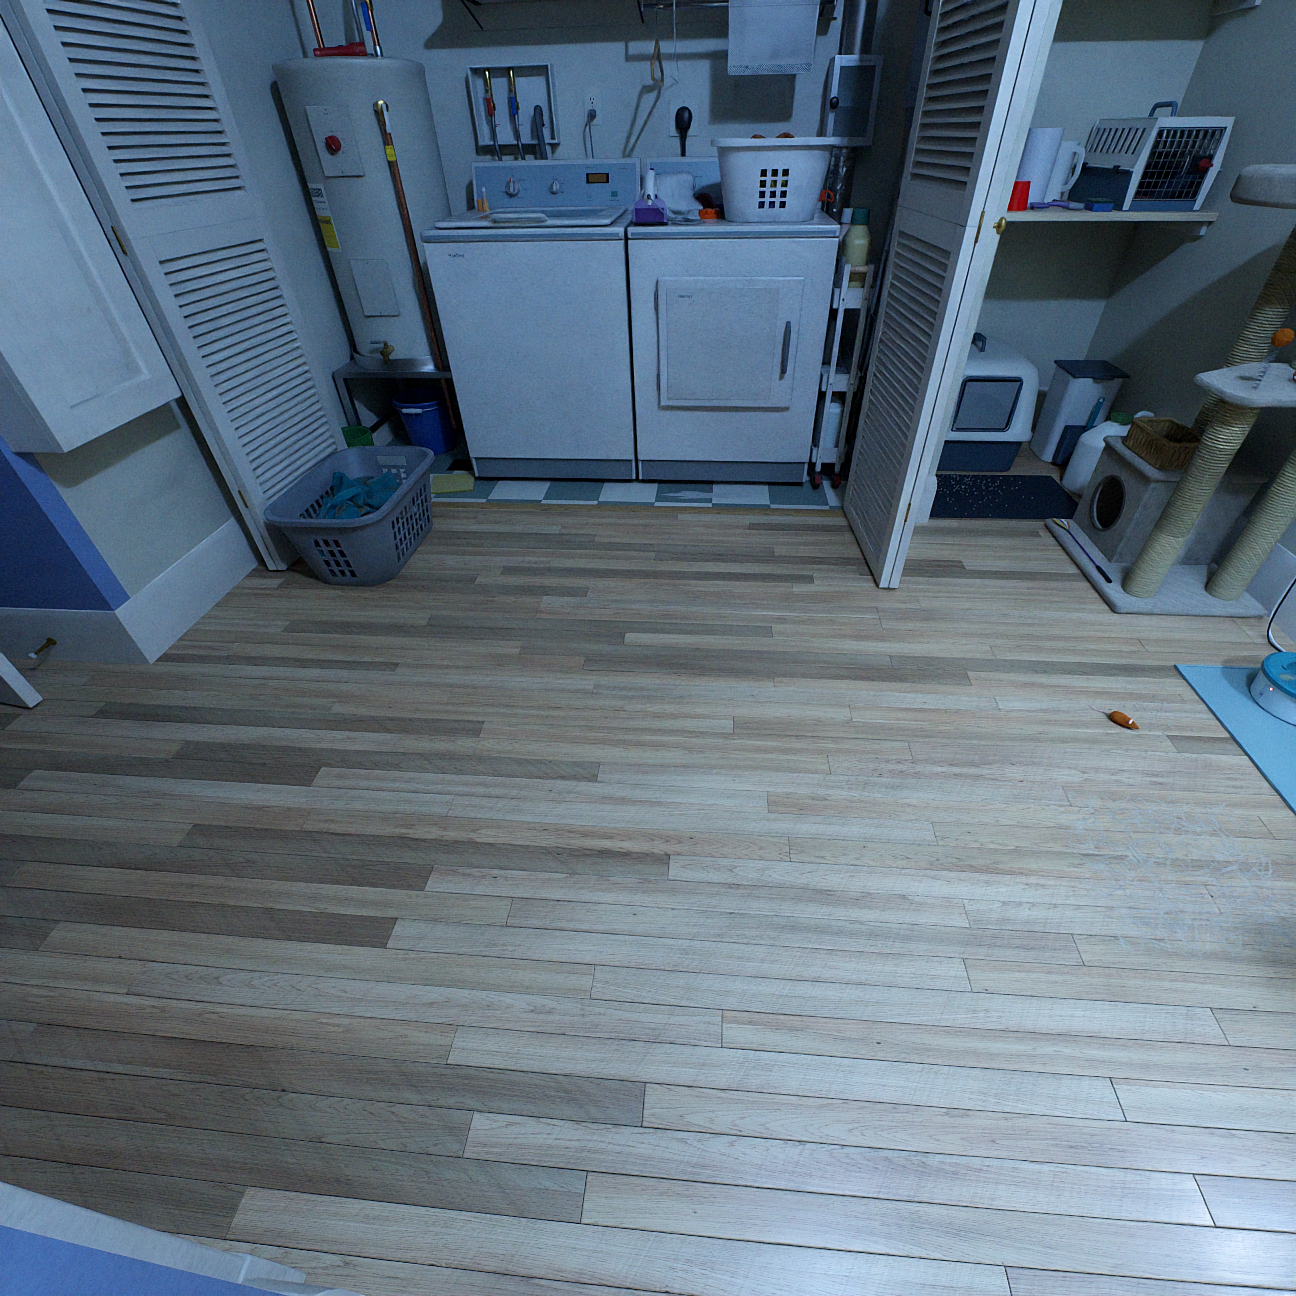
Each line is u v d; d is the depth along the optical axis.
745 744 1.511
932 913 1.177
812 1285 0.798
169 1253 0.595
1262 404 1.475
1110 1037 1.010
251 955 1.138
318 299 2.485
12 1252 0.372
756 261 2.053
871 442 2.072
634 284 2.125
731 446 2.459
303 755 1.507
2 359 1.273
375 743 1.534
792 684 1.669
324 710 1.625
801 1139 0.916
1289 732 1.499
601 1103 0.955
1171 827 1.309
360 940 1.157
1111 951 1.115
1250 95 1.978
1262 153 1.929
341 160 2.106
